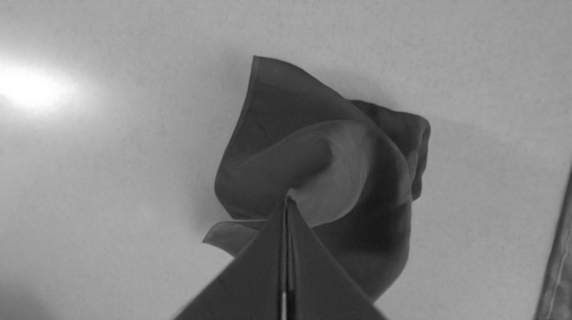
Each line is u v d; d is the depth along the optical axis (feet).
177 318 0.173
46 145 0.863
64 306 0.905
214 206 0.773
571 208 0.609
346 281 0.225
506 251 0.644
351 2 0.660
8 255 0.931
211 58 0.737
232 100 0.737
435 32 0.632
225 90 0.738
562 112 0.599
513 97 0.614
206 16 0.730
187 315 0.175
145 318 0.850
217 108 0.746
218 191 0.673
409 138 0.606
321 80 0.689
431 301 0.685
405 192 0.589
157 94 0.776
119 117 0.805
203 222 0.784
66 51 0.820
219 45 0.730
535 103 0.607
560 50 0.590
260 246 0.275
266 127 0.712
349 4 0.661
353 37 0.666
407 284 0.693
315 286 0.215
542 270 0.633
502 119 0.622
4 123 0.886
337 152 0.449
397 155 0.568
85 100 0.822
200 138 0.763
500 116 0.622
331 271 0.238
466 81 0.629
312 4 0.677
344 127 0.536
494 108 0.623
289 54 0.698
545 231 0.625
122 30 0.779
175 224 0.801
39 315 0.929
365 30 0.659
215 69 0.738
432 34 0.633
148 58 0.772
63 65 0.826
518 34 0.602
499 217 0.640
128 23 0.774
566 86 0.594
